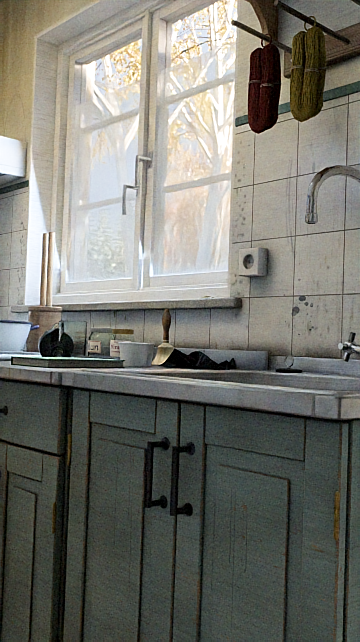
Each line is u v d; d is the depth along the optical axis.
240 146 1.984
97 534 1.351
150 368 1.738
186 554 1.159
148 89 2.523
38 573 1.498
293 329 1.809
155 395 1.207
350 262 1.690
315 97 1.575
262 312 1.892
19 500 1.578
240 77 1.998
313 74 1.570
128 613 1.268
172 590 1.183
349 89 1.711
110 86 15.029
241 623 1.065
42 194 2.902
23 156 2.889
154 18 2.527
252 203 1.939
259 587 1.042
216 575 1.109
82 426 1.402
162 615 1.196
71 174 2.902
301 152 1.819
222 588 1.098
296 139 1.834
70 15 2.699
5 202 3.018
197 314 2.082
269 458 1.046
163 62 2.517
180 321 2.137
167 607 1.187
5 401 1.644
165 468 1.209
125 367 1.744
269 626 1.024
